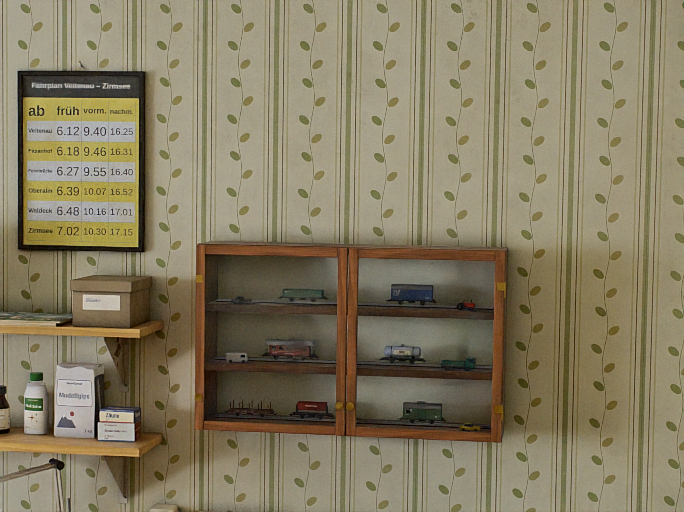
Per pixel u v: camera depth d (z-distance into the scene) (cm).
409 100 340.6
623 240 335.1
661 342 335.3
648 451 337.3
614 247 335.5
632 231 334.7
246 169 347.6
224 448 352.8
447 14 337.9
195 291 351.4
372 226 343.8
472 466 343.8
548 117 335.9
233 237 349.1
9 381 360.1
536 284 338.8
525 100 336.5
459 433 327.9
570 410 339.5
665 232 333.6
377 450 347.1
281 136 345.8
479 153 338.9
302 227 346.4
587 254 336.6
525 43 335.7
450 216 340.8
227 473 353.1
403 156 341.6
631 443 337.8
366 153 342.9
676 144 331.9
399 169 342.0
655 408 336.4
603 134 334.3
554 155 336.3
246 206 348.1
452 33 338.1
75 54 352.2
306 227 346.2
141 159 349.7
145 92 350.1
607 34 332.7
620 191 334.5
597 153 334.8
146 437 349.0
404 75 340.4
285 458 350.6
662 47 331.0
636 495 338.4
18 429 357.3
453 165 340.0
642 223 334.2
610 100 333.5
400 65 340.4
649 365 336.0
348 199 344.3
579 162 335.5
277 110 345.5
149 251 352.5
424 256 326.5
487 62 337.2
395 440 346.2
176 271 351.8
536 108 336.2
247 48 345.7
